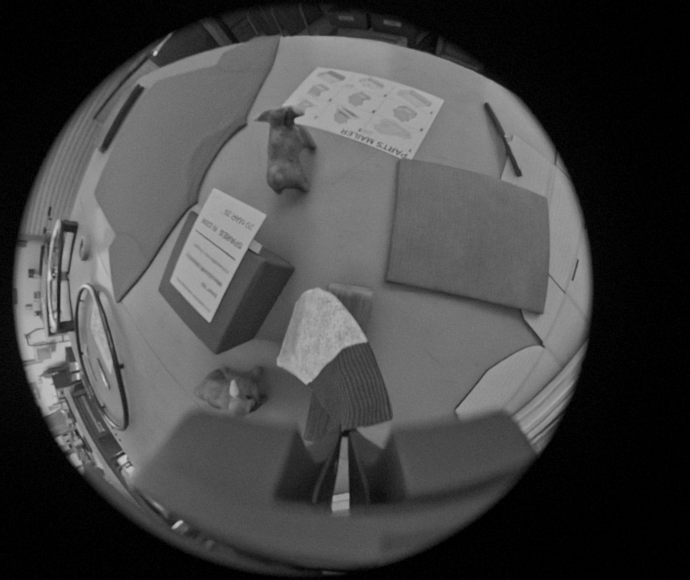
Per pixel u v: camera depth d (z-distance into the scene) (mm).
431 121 172
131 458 461
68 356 1774
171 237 302
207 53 315
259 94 249
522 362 143
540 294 133
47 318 1305
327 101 213
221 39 967
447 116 165
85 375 504
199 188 282
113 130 461
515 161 131
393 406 196
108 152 483
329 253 218
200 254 181
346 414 92
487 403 156
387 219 198
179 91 327
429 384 184
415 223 185
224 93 270
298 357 160
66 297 655
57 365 1887
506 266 151
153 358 328
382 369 201
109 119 477
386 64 181
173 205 296
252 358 251
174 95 333
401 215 189
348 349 109
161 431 343
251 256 163
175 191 296
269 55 240
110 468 730
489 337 162
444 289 177
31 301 1273
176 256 194
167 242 306
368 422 83
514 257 146
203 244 180
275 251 239
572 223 109
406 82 176
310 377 141
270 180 181
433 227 179
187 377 295
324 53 211
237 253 167
